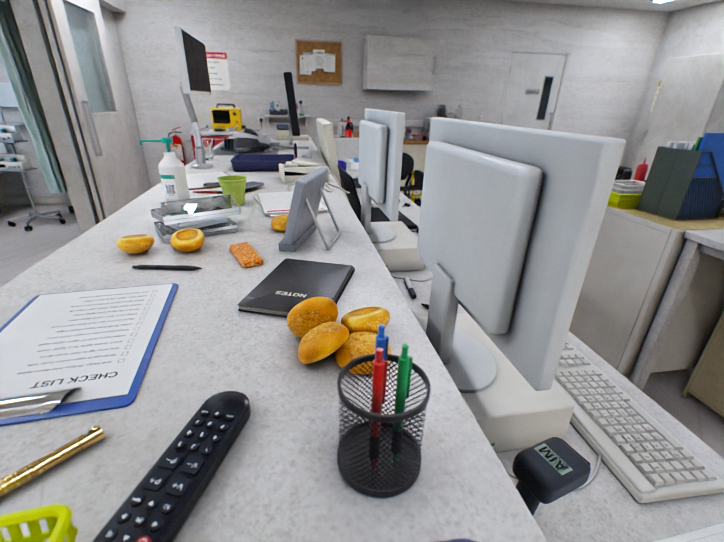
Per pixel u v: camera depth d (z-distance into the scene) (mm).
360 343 489
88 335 544
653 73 5649
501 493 342
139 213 1123
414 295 1190
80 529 306
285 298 641
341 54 4879
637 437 683
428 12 4866
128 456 369
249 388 458
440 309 701
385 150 1190
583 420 721
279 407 431
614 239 1907
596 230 415
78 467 357
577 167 413
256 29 4633
